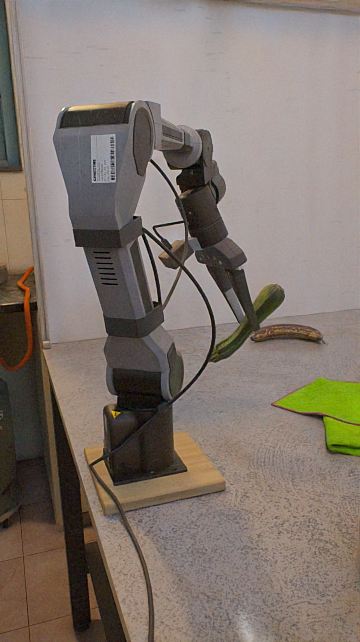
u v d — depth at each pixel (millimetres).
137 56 1213
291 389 959
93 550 1407
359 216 1493
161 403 632
